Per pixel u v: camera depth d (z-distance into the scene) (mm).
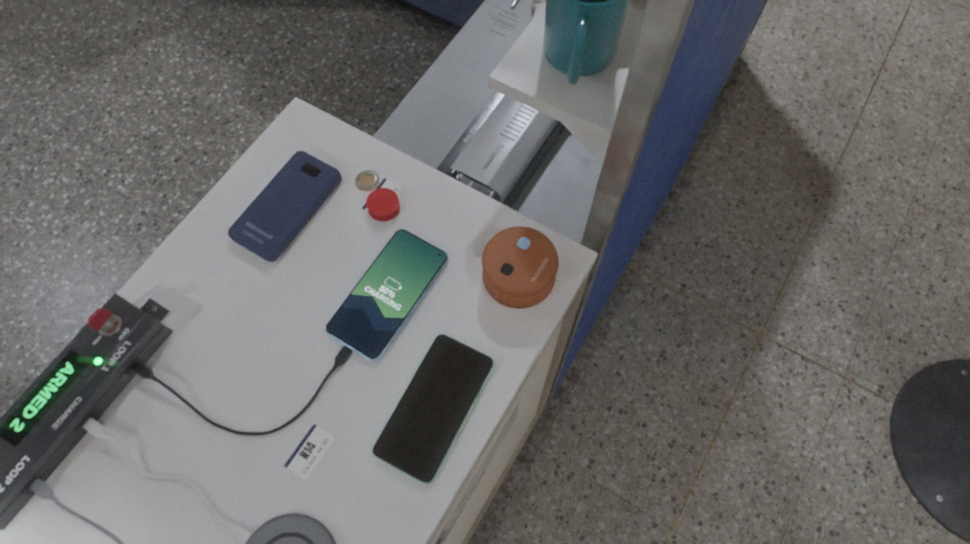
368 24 2137
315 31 2126
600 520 1484
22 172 1905
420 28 2127
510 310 688
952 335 1662
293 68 2061
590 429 1571
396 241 713
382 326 672
